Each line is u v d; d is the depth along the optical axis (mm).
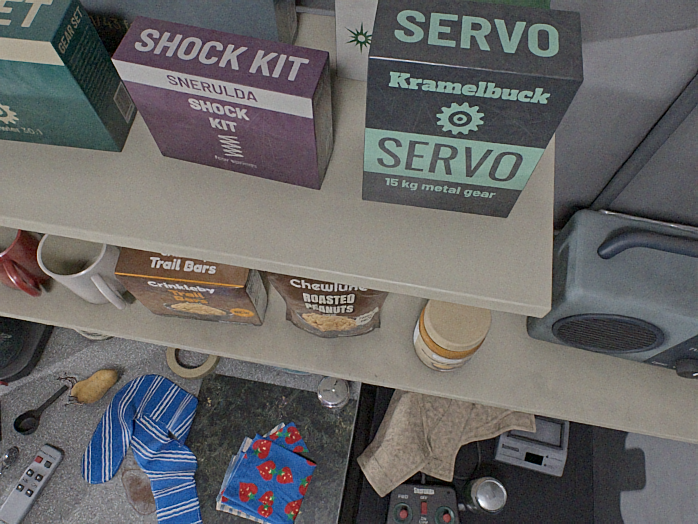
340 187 401
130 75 333
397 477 1037
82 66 350
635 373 662
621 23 452
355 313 600
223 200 396
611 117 550
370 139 329
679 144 567
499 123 299
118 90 399
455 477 1096
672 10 433
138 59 323
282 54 324
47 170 408
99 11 419
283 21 416
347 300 575
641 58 480
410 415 1076
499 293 364
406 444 1048
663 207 671
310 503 1024
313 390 1118
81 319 693
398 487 1062
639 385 655
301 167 377
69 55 335
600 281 536
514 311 373
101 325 689
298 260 375
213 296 597
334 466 1052
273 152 369
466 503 1048
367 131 323
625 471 1085
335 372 662
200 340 680
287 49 326
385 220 389
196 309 648
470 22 280
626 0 433
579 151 606
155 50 326
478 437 1118
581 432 1139
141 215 391
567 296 549
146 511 1020
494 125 301
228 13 398
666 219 693
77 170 408
